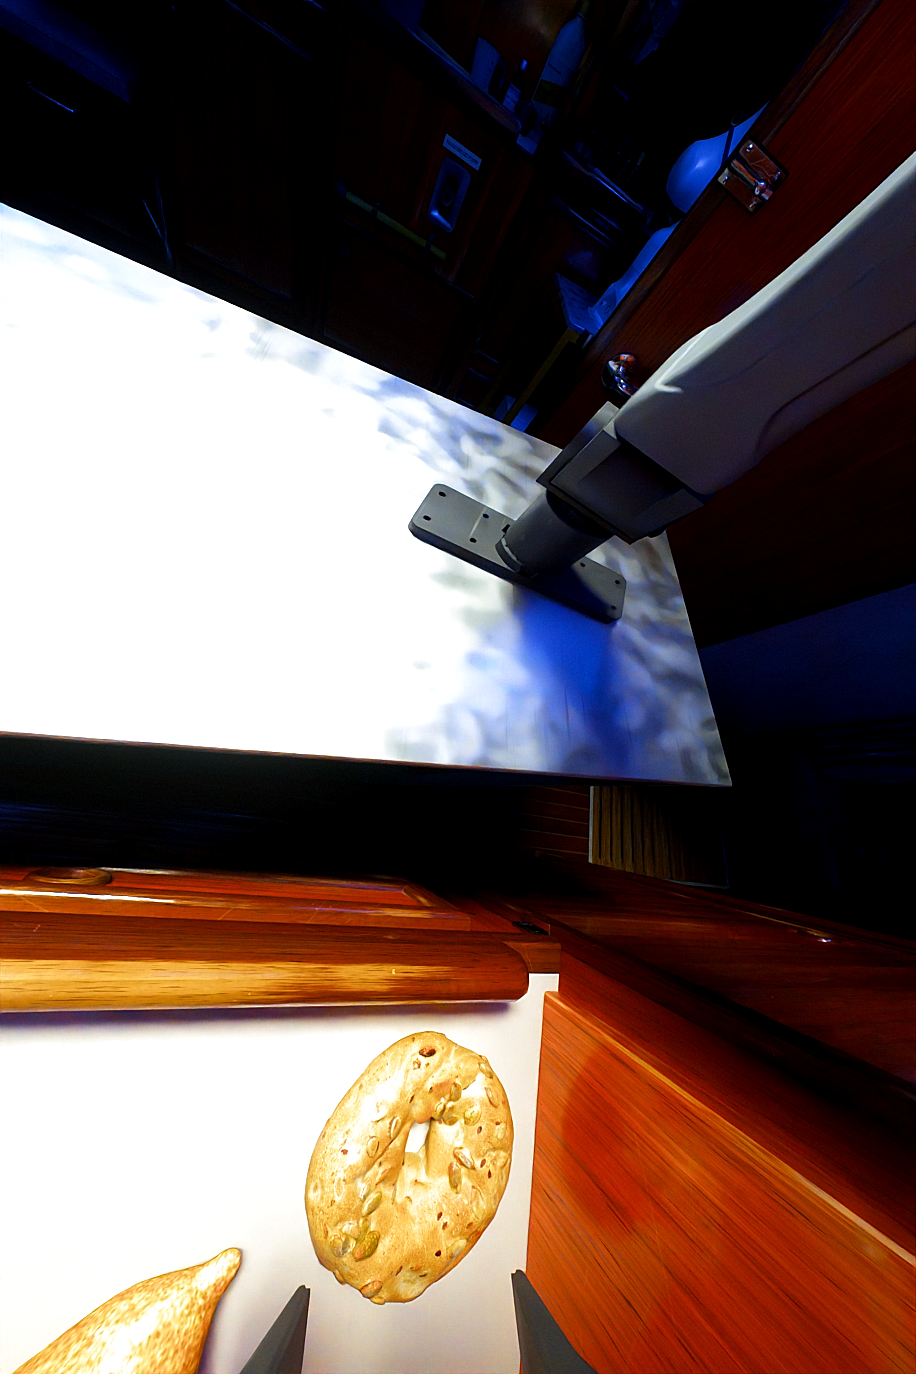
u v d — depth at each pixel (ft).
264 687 0.657
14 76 4.212
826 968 1.196
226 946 0.550
